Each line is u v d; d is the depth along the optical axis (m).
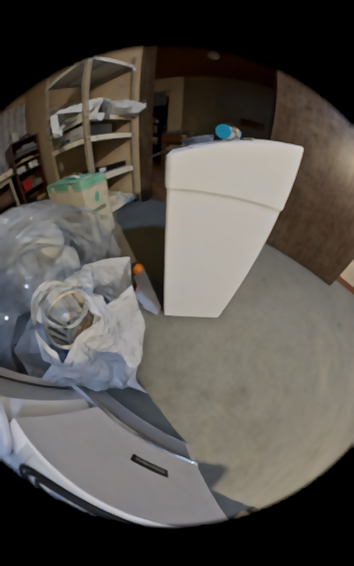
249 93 0.723
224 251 0.324
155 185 1.597
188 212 0.256
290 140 0.357
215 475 0.197
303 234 0.711
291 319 0.594
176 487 0.070
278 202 0.205
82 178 0.588
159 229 0.963
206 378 0.456
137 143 0.816
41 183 1.473
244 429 0.321
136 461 0.117
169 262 0.365
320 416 0.253
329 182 0.365
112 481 0.050
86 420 0.164
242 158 0.158
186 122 1.794
